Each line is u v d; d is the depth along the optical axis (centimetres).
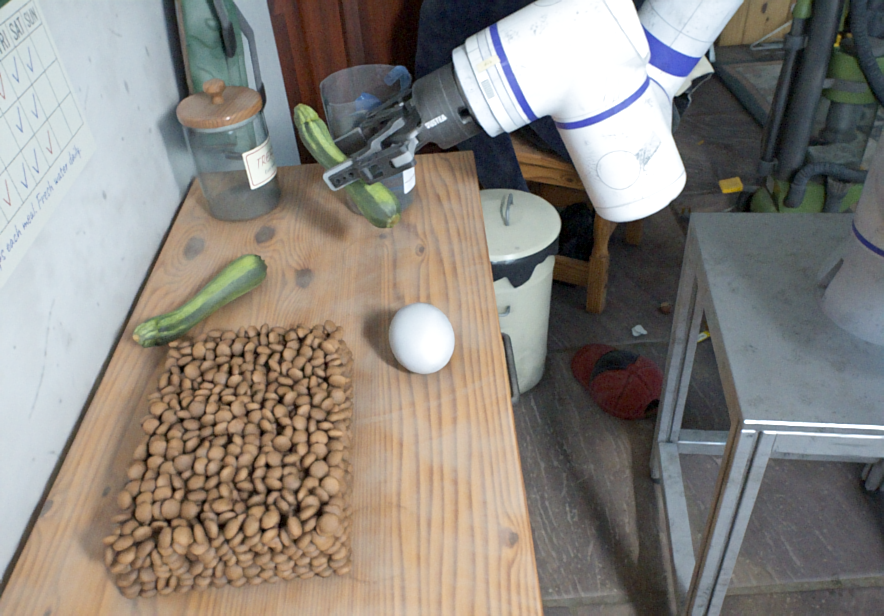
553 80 68.2
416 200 98.5
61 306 73.2
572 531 151.6
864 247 92.1
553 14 66.7
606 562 145.6
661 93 77.8
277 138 176.1
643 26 78.1
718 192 249.9
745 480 93.0
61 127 75.3
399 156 71.7
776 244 112.2
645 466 162.8
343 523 56.5
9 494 62.6
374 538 58.2
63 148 75.4
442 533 58.1
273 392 63.6
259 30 166.2
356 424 67.8
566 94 69.5
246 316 81.7
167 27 108.5
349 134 81.2
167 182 103.8
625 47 66.1
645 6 78.2
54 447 70.0
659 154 72.5
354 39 206.5
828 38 180.6
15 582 57.6
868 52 177.5
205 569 54.3
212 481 55.8
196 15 102.1
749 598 137.6
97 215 82.2
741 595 138.3
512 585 54.2
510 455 63.7
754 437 88.0
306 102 210.8
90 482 64.9
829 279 100.2
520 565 55.4
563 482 161.3
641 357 177.4
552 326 202.0
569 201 232.1
